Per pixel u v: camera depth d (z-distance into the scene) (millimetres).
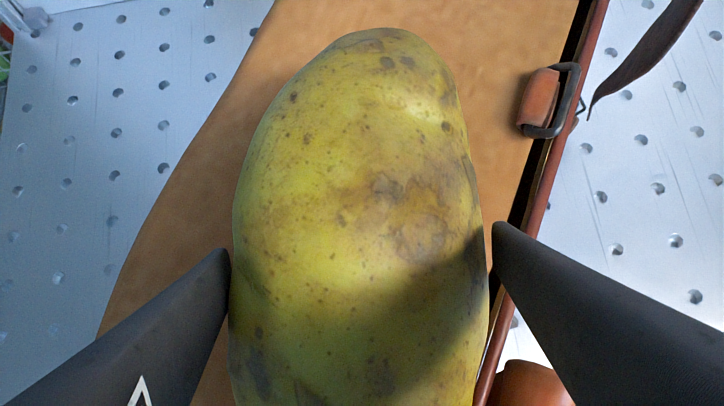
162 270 173
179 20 691
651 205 548
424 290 117
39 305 577
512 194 173
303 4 211
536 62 190
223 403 158
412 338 115
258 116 194
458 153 133
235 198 124
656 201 549
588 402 83
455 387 119
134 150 631
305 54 203
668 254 530
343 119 121
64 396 65
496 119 184
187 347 100
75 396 66
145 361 82
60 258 593
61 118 657
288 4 212
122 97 659
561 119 170
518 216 335
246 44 667
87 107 659
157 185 612
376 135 121
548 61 190
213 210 178
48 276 588
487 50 194
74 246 597
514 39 194
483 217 171
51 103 666
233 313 122
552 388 140
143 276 173
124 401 74
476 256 131
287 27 208
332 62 130
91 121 651
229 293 128
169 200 182
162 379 87
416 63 131
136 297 171
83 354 77
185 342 99
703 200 545
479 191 175
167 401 88
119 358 77
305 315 111
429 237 119
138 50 681
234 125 193
